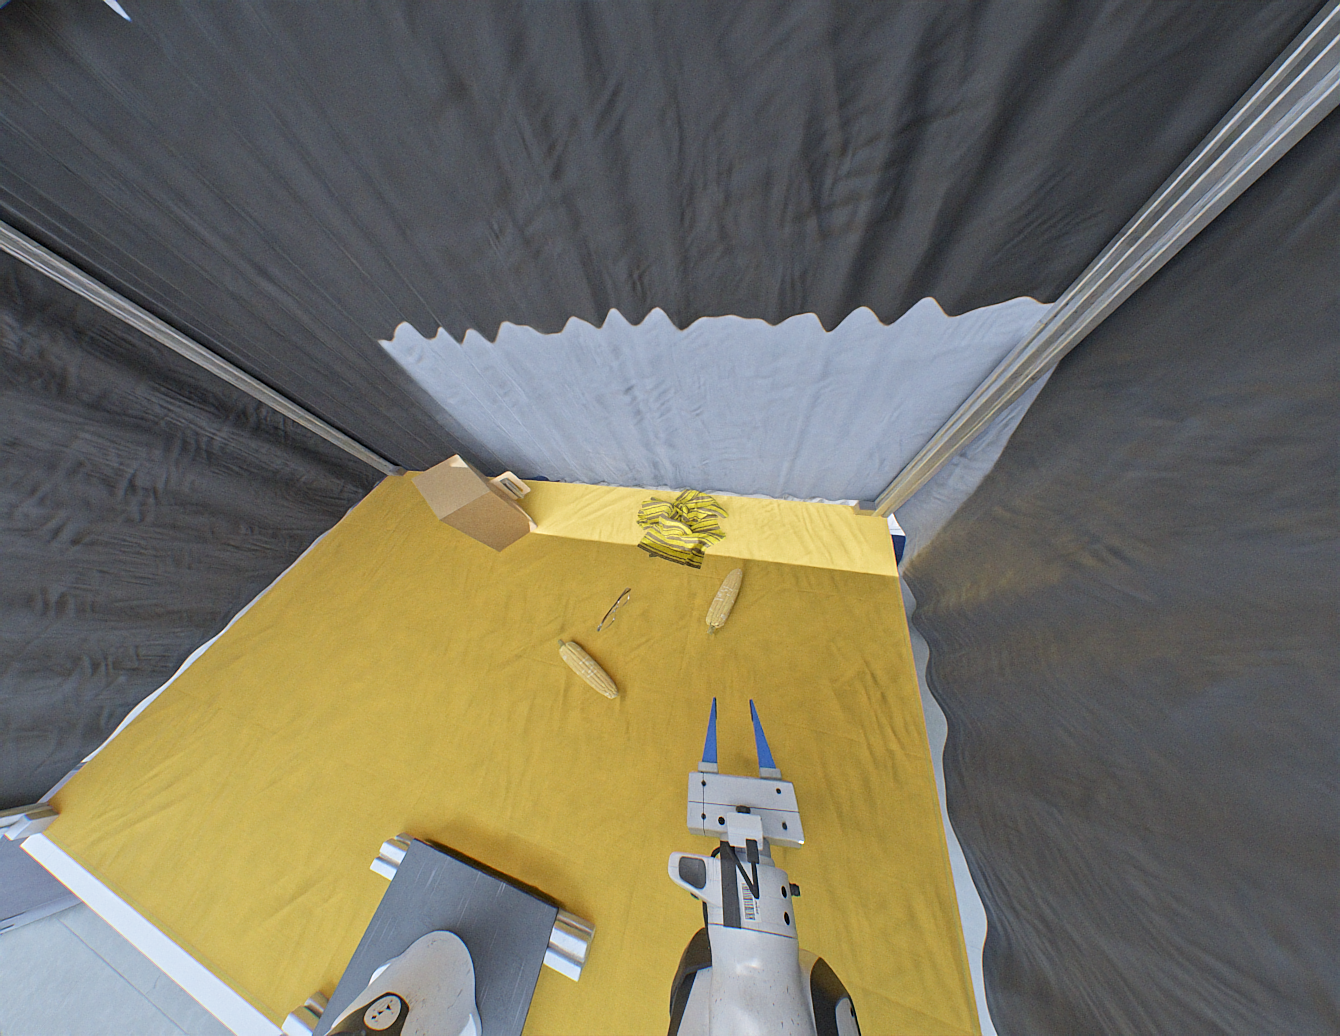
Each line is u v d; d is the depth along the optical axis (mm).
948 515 623
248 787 672
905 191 337
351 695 760
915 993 407
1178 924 252
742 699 633
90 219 556
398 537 1070
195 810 661
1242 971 220
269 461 988
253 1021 478
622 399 698
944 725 1129
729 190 363
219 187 468
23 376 643
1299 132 235
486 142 367
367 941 479
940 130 297
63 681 725
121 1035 978
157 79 376
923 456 636
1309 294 232
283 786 663
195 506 870
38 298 649
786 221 373
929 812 501
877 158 314
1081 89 263
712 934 303
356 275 563
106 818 677
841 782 538
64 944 1129
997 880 413
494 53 307
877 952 430
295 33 319
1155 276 334
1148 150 285
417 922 483
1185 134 273
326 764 676
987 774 446
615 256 446
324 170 418
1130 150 287
